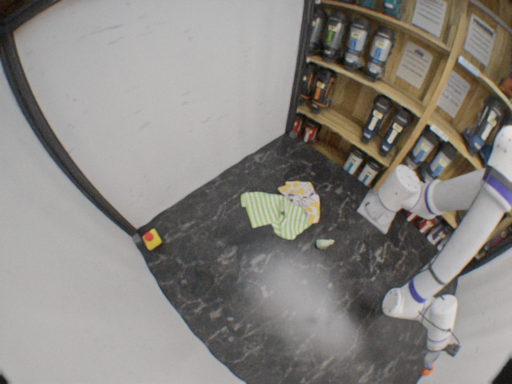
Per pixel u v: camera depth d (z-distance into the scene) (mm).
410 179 604
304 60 814
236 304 589
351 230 784
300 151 1119
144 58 384
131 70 378
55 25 134
